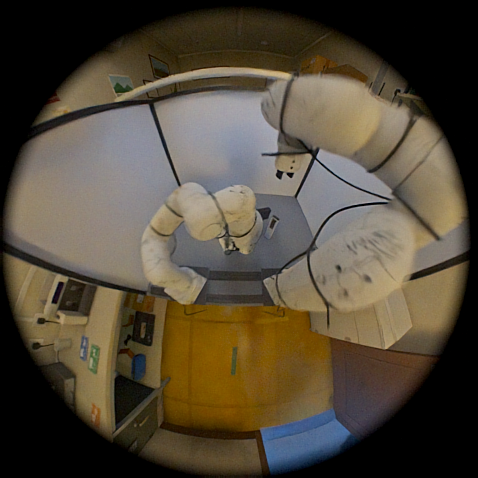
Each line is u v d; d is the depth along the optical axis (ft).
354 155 0.270
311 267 0.357
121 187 1.060
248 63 3.183
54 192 0.338
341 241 0.253
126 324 2.296
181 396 1.846
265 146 1.854
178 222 1.003
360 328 1.320
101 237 0.861
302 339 2.857
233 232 1.002
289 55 2.391
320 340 2.760
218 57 2.827
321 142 0.285
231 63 3.199
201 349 2.756
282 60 2.774
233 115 1.383
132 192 1.263
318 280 0.319
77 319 0.839
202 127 1.543
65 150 0.323
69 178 0.436
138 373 1.539
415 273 0.401
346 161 1.155
